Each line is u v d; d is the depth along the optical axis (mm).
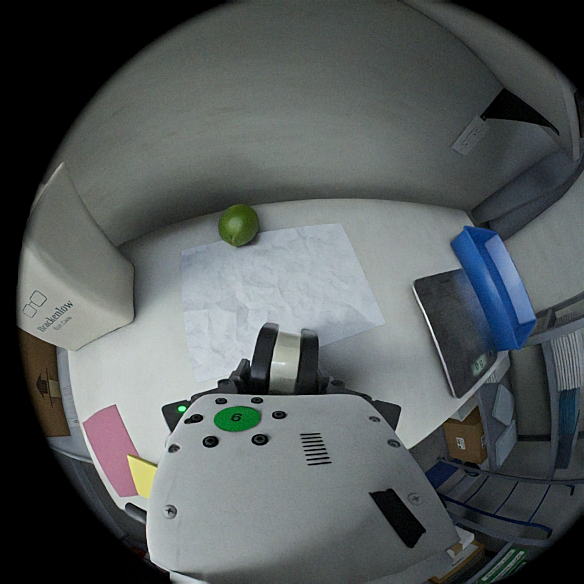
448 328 324
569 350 362
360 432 67
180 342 206
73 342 96
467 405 1052
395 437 66
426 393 289
